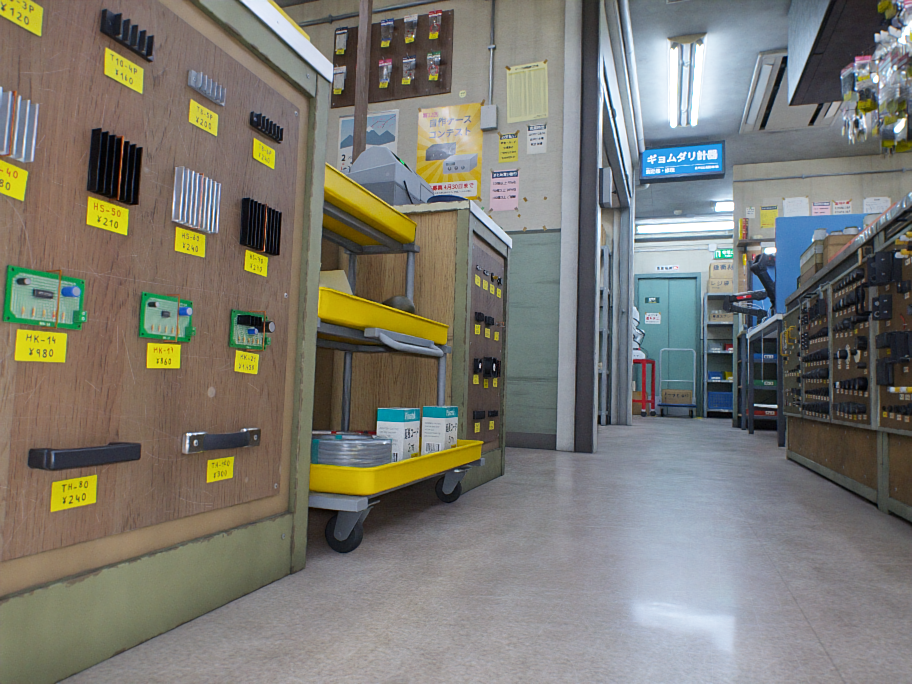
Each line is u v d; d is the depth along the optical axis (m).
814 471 2.399
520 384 3.024
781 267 3.637
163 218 0.670
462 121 3.234
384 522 1.259
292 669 0.597
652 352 8.779
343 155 3.451
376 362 1.726
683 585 0.904
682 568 0.993
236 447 0.758
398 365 1.703
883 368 1.465
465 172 3.205
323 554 1.006
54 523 0.553
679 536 1.219
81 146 0.575
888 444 1.525
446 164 3.243
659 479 2.036
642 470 2.264
